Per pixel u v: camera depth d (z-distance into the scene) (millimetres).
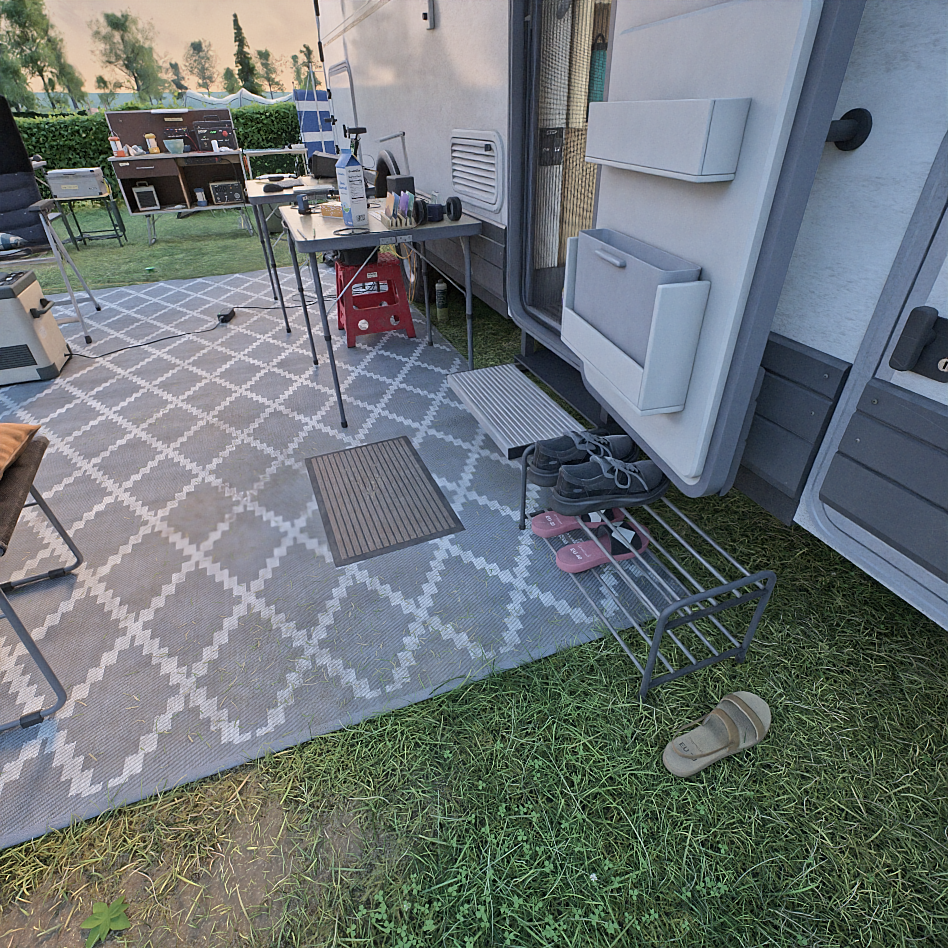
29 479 1109
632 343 896
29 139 6416
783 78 605
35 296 2519
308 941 798
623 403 1109
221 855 893
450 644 1227
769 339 892
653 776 978
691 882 834
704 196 767
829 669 1149
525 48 1468
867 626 1238
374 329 2775
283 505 1677
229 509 1669
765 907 792
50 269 4444
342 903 835
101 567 1470
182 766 1012
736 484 1051
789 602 1300
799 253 824
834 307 791
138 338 2986
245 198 5517
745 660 1173
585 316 1066
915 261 674
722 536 1506
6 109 2855
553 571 1405
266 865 879
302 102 6832
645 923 804
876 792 944
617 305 927
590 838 892
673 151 731
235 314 3289
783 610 1284
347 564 1450
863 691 1104
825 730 1039
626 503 1239
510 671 1168
